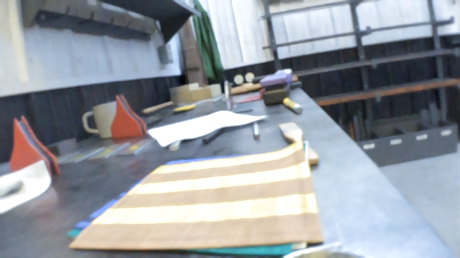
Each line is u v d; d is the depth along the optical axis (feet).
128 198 0.852
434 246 0.372
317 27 8.231
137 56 4.373
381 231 0.458
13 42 2.133
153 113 3.988
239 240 0.520
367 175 0.703
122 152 1.584
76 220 0.772
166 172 1.060
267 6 8.213
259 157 1.023
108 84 3.596
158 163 1.273
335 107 8.606
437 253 0.355
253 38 8.678
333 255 0.408
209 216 0.644
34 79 2.362
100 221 0.709
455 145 6.892
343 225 0.512
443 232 4.048
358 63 7.639
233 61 8.942
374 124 8.289
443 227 4.172
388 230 0.455
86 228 0.677
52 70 2.612
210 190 0.803
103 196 0.951
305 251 0.422
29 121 2.250
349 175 0.732
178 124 2.434
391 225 0.466
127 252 0.565
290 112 1.937
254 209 0.636
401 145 7.242
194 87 5.380
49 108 2.515
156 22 5.327
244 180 0.829
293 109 1.899
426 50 7.652
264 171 0.870
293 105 1.916
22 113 2.183
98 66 3.410
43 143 2.315
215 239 0.540
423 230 0.421
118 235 0.620
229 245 0.510
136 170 1.222
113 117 2.460
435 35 7.331
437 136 6.970
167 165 1.156
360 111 8.470
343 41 8.158
